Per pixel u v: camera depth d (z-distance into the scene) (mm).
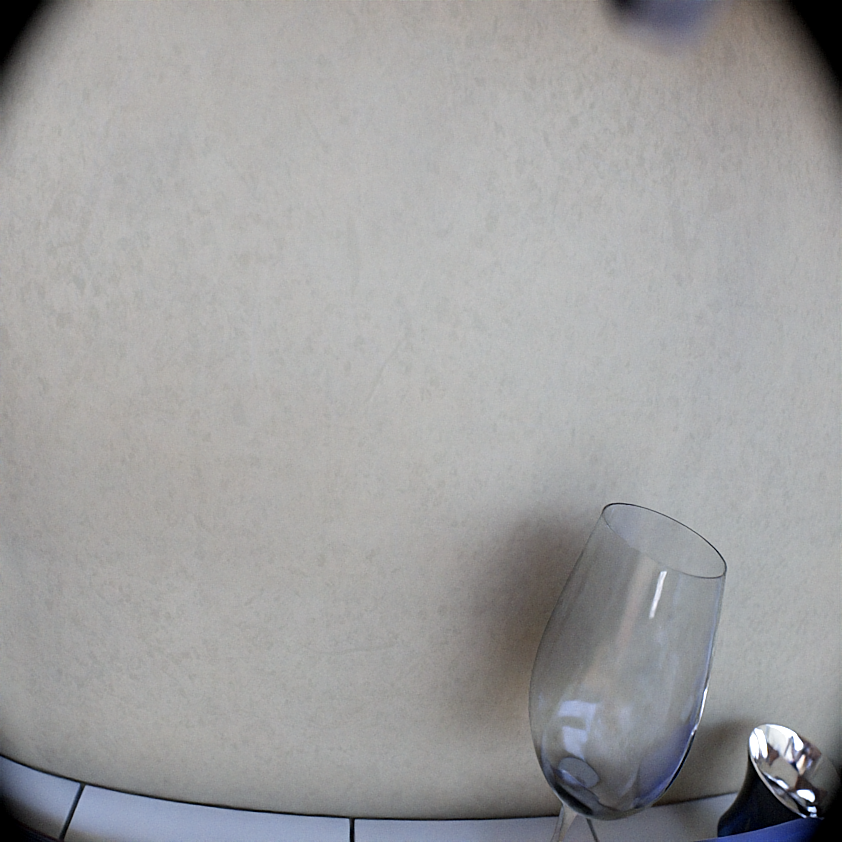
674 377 251
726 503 280
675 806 347
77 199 188
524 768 314
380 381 229
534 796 324
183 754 272
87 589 235
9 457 211
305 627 259
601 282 232
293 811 296
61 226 189
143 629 246
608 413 251
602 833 320
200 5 176
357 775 294
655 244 230
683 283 238
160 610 244
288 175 199
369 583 258
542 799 326
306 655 264
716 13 203
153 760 270
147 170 190
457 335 228
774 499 286
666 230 229
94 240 193
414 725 289
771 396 265
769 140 223
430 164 206
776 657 328
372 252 213
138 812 262
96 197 189
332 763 288
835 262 248
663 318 241
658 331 243
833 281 251
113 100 180
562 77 204
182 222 198
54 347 202
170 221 197
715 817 340
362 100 196
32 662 242
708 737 339
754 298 246
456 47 195
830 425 278
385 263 215
